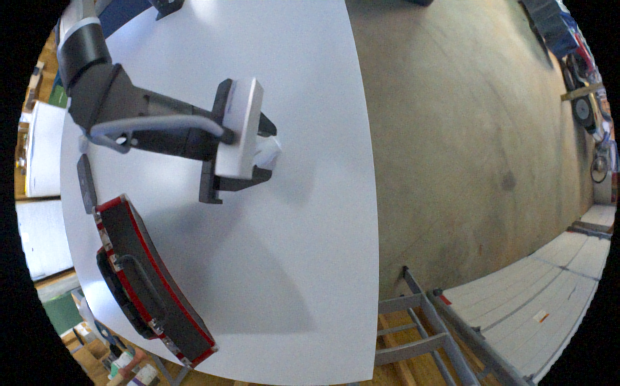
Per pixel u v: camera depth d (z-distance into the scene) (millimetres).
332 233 297
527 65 1160
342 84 297
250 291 297
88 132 70
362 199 297
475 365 445
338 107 297
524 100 1160
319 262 297
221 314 297
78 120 66
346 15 297
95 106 73
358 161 297
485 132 1160
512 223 1160
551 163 1160
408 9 1160
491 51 1160
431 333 886
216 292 297
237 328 297
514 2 1160
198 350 161
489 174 1160
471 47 1160
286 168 297
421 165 1160
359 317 297
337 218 297
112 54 297
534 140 1160
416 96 1160
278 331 297
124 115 101
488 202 1160
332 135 297
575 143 1160
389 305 847
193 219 297
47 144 646
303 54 297
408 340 883
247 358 297
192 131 163
